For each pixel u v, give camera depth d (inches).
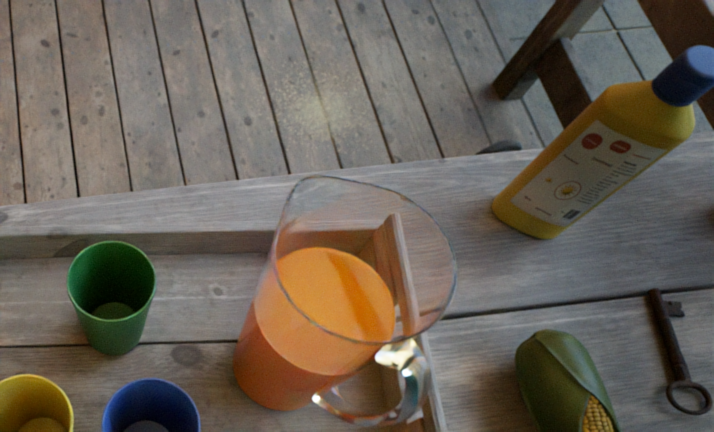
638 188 23.86
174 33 66.56
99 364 20.88
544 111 62.77
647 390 20.91
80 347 21.10
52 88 63.86
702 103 43.51
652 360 21.30
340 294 16.10
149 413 19.25
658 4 45.75
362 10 67.75
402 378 19.49
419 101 63.18
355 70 64.68
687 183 23.95
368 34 66.49
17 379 16.67
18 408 18.55
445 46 65.85
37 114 62.66
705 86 15.99
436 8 67.84
